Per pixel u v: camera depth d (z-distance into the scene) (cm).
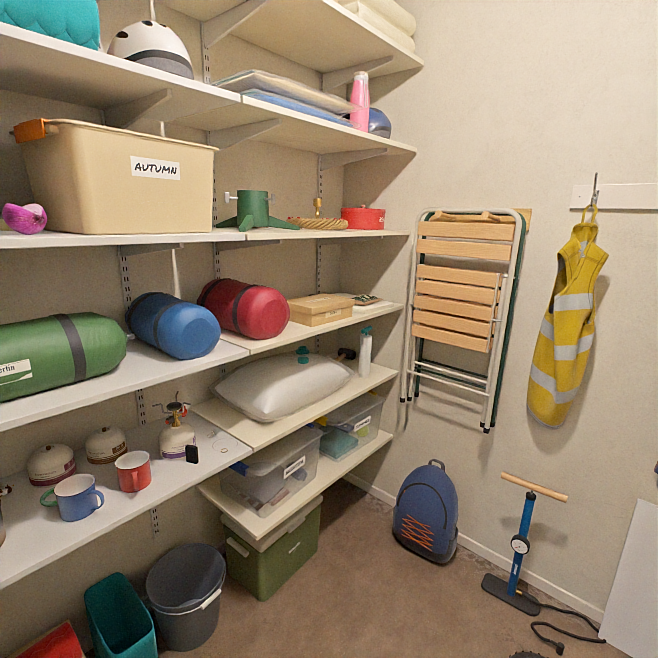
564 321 130.0
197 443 128.3
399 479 209.6
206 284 138.0
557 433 152.9
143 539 149.7
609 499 145.6
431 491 174.5
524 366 156.0
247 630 149.0
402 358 193.0
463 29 146.1
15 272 103.4
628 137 121.9
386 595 164.4
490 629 152.0
